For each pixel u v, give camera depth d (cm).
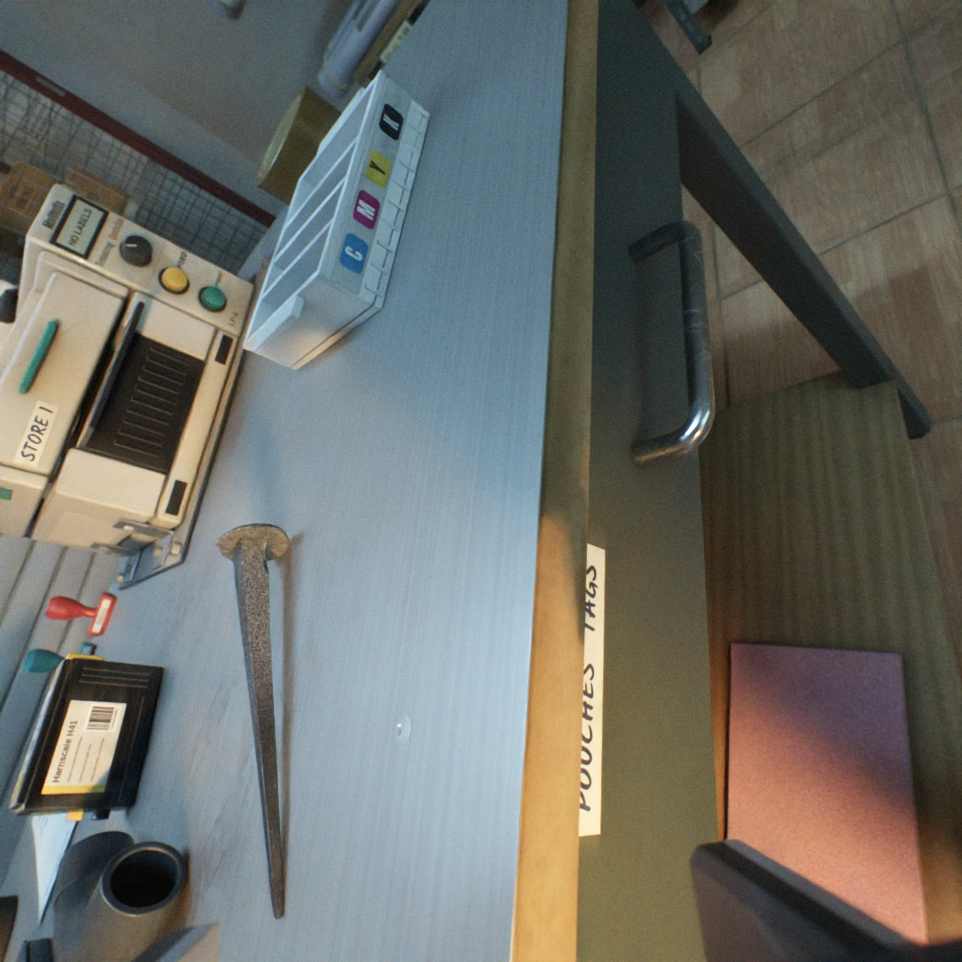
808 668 65.9
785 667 67.8
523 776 12.8
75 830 42.8
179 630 38.8
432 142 31.6
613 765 18.3
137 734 35.5
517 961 11.7
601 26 31.9
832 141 111.2
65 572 166.3
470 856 13.1
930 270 89.8
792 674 67.0
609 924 16.5
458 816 13.8
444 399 21.0
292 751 21.2
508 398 18.0
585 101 23.3
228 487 41.0
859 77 111.2
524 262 19.9
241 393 47.8
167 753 32.3
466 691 15.1
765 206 49.2
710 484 85.0
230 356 52.7
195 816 26.2
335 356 32.1
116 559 175.7
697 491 26.5
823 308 59.7
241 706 26.3
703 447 88.0
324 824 18.1
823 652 65.3
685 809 20.3
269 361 43.9
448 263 24.7
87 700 34.7
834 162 109.3
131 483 44.8
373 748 17.4
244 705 26.1
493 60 28.6
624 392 24.1
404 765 16.0
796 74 123.6
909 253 93.1
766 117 126.2
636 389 24.8
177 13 196.1
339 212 28.0
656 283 28.7
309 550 26.1
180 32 201.7
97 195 156.9
